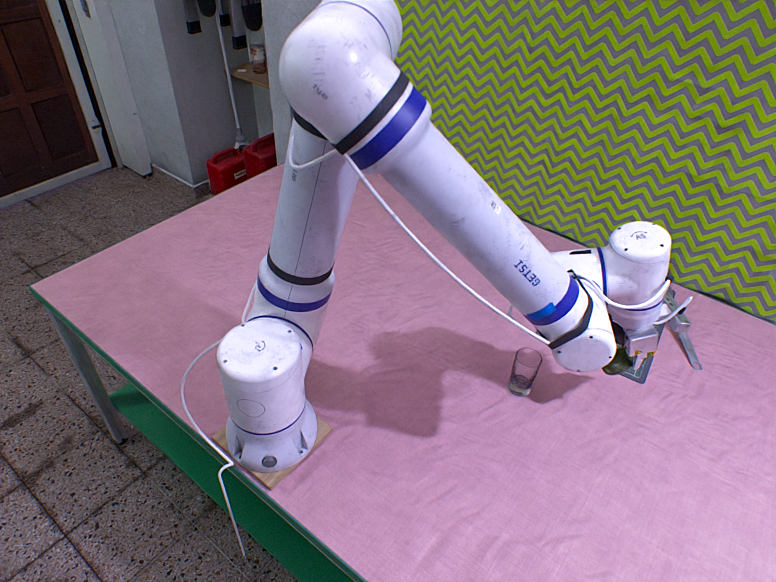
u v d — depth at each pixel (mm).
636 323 994
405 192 715
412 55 1855
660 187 1560
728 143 1385
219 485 1687
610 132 1563
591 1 1419
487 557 998
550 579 972
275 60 2482
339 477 1109
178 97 2990
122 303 1481
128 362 1320
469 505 1075
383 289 1575
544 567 988
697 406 1292
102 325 1413
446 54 1760
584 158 1656
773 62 1242
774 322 1661
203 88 3093
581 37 1479
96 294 1505
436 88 1853
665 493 1113
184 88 2995
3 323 2497
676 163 1498
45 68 3065
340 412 1234
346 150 665
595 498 1098
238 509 1630
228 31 3059
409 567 978
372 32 645
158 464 1982
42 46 3004
